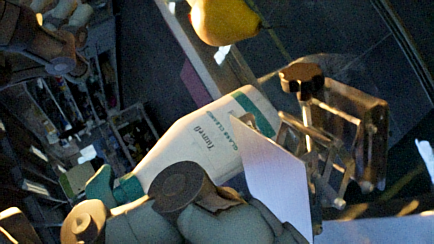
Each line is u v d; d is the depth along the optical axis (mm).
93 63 6506
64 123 8427
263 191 335
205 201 86
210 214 79
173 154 414
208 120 433
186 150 414
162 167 409
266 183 319
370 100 289
